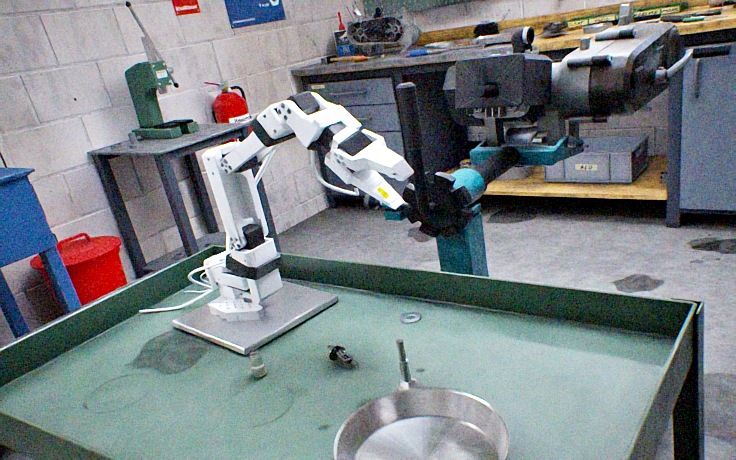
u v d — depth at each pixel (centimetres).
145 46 258.4
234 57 326.9
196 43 308.2
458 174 102.9
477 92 106.8
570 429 58.9
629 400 61.5
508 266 273.7
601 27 270.8
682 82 258.5
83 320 92.1
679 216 281.1
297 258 99.0
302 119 66.9
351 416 59.4
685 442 75.7
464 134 387.5
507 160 113.9
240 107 308.7
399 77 328.0
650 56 117.9
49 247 195.6
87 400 77.6
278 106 68.1
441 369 71.1
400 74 326.9
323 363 76.3
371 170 69.4
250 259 83.4
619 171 301.7
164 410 72.6
